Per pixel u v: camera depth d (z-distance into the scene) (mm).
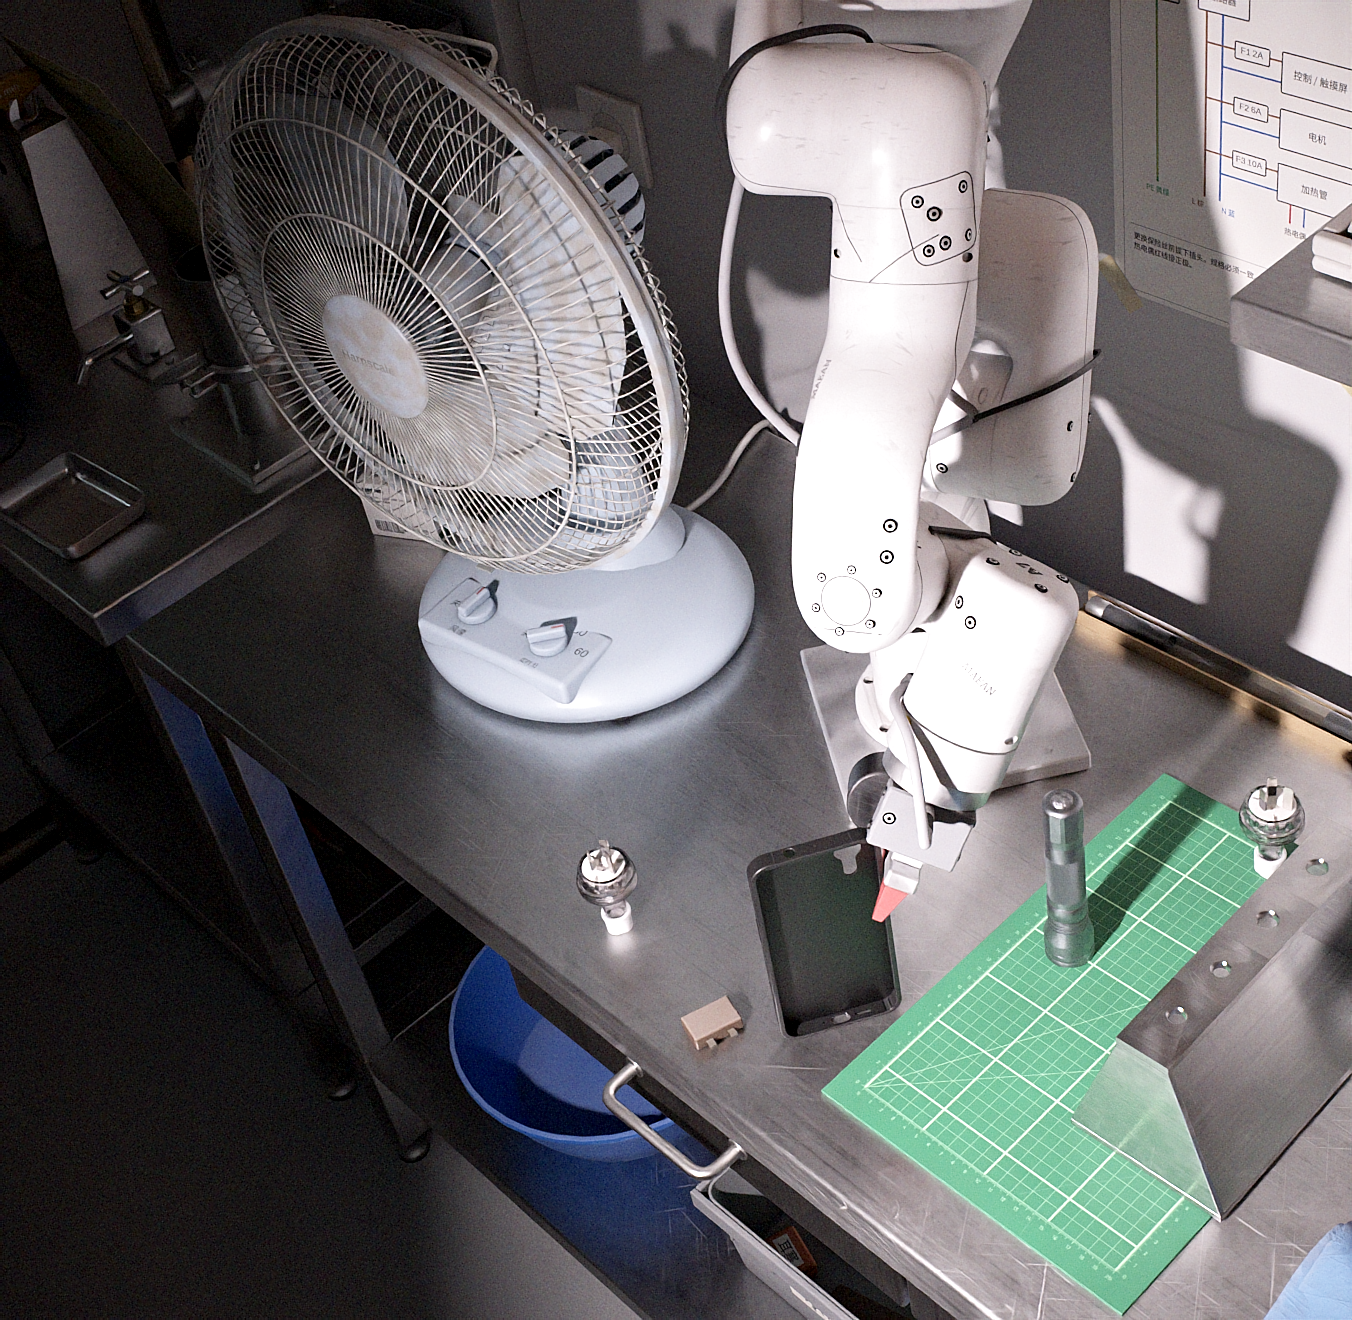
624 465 1634
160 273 2272
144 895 2692
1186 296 1455
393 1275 2205
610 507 1645
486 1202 2254
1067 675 1571
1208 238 1408
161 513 1929
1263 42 1282
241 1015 2512
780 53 1130
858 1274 1888
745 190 1775
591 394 1399
